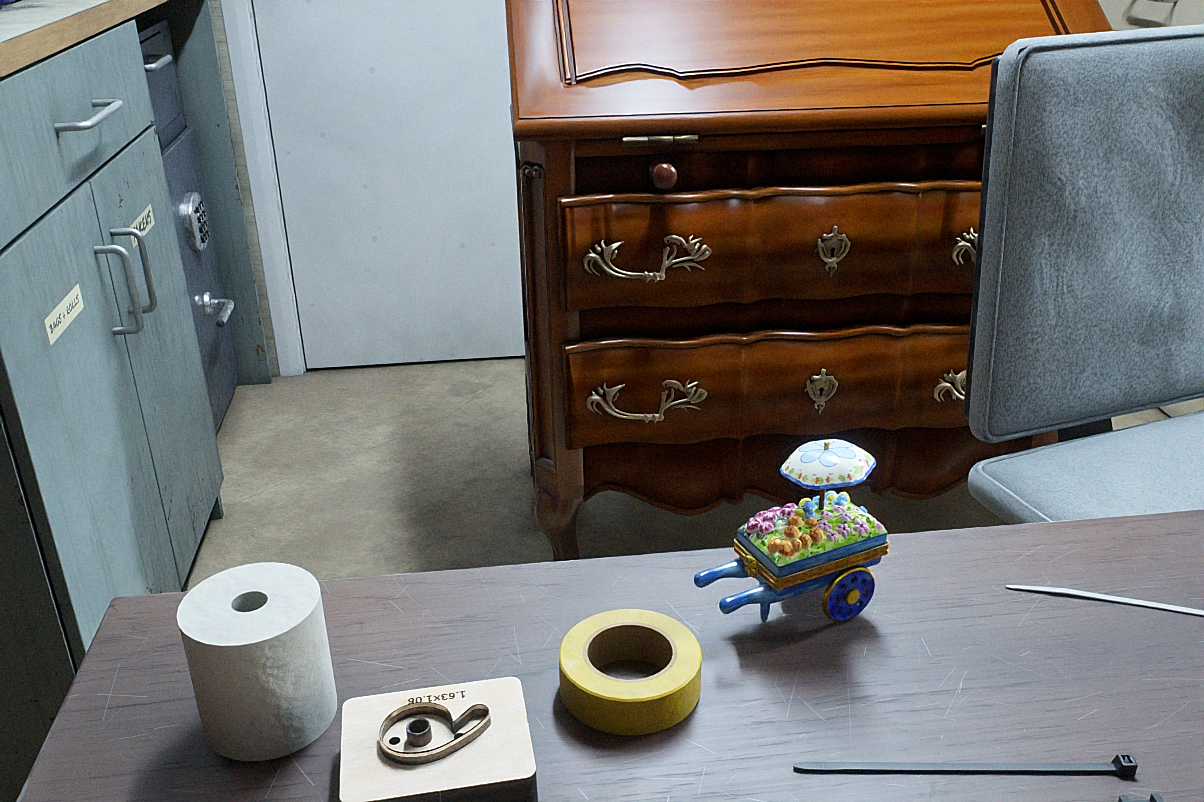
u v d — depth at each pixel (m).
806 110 1.391
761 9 1.498
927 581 0.532
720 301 1.486
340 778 0.397
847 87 1.415
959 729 0.441
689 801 0.409
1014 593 0.522
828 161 1.426
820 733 0.440
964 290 1.504
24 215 1.166
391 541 1.912
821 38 1.470
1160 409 2.329
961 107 1.407
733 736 0.439
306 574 0.445
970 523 1.939
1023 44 1.066
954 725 0.443
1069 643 0.488
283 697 0.422
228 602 0.429
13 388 1.112
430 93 2.320
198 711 0.456
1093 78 1.094
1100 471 1.168
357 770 0.401
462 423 2.314
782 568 0.472
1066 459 1.201
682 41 1.455
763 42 1.461
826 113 1.391
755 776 0.420
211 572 1.835
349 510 2.006
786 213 1.446
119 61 1.517
